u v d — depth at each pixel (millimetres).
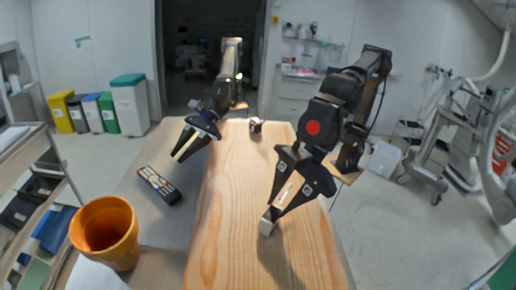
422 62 2307
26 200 820
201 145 590
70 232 272
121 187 557
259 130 870
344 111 334
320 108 304
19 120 1919
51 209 1163
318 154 378
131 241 309
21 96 1897
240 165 697
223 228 477
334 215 1642
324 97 313
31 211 771
